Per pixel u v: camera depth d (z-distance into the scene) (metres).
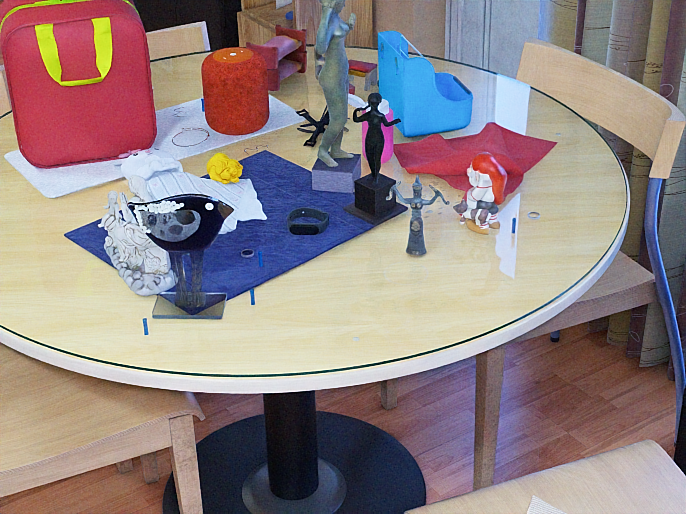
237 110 2.187
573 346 2.945
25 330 1.716
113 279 1.829
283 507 2.434
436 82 2.324
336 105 1.971
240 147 2.213
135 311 1.753
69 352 1.668
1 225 1.980
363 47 3.830
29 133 2.082
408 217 1.976
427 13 3.670
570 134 2.232
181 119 2.300
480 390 2.301
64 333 1.708
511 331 1.700
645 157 2.666
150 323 1.725
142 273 1.789
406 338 1.681
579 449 2.617
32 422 2.012
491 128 2.172
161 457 2.621
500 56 3.617
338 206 1.991
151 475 2.540
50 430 1.991
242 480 2.528
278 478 2.428
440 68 2.517
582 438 2.648
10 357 2.174
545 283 1.795
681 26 2.480
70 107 2.072
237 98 2.175
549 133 2.238
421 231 1.843
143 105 2.115
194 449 2.044
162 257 1.771
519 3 3.471
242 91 2.170
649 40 2.538
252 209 1.978
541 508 1.314
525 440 2.646
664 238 2.669
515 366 2.879
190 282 1.798
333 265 1.851
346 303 1.760
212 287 1.785
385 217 1.941
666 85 2.539
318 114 2.331
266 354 1.655
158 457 2.622
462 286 1.793
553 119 2.290
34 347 1.682
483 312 1.733
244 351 1.662
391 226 1.951
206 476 2.541
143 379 1.626
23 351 1.701
